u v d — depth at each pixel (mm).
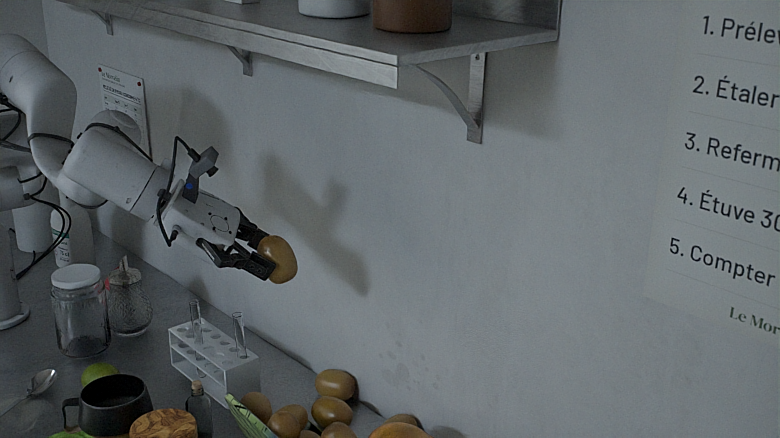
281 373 1552
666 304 962
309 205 1450
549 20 988
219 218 1201
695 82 873
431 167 1203
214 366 1489
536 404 1161
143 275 1926
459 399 1278
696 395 968
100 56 1922
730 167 867
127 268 1644
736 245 882
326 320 1495
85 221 1914
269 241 1228
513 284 1139
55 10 2048
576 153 1012
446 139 1168
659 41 898
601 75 961
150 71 1761
